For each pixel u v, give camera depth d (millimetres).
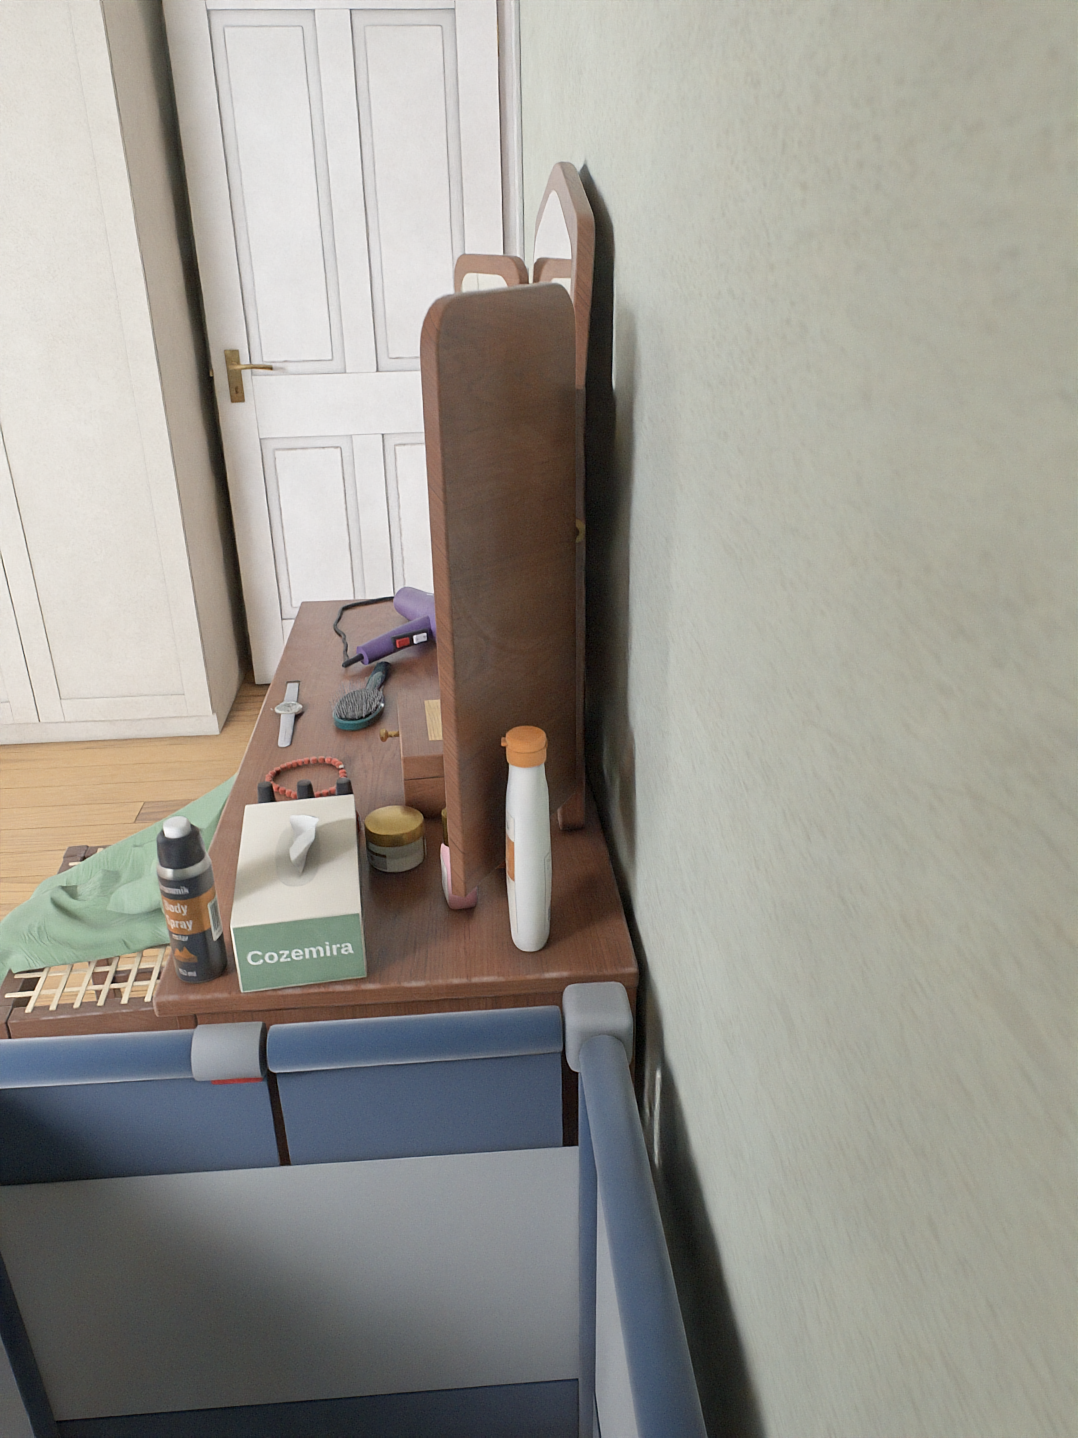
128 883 1587
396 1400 1192
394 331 3200
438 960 1058
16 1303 1090
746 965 670
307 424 3280
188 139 2936
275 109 2933
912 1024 414
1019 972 330
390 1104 1023
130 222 2652
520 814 997
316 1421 1197
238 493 3343
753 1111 669
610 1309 989
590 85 1182
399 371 3244
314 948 1012
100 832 2769
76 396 2819
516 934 1061
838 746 483
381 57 2908
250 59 2879
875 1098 458
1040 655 309
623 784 1180
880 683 431
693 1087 861
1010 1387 349
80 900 1632
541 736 997
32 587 3014
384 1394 1189
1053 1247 318
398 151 3006
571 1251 1116
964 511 352
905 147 384
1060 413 293
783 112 519
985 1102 357
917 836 401
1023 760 322
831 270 464
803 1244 575
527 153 2113
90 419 2846
